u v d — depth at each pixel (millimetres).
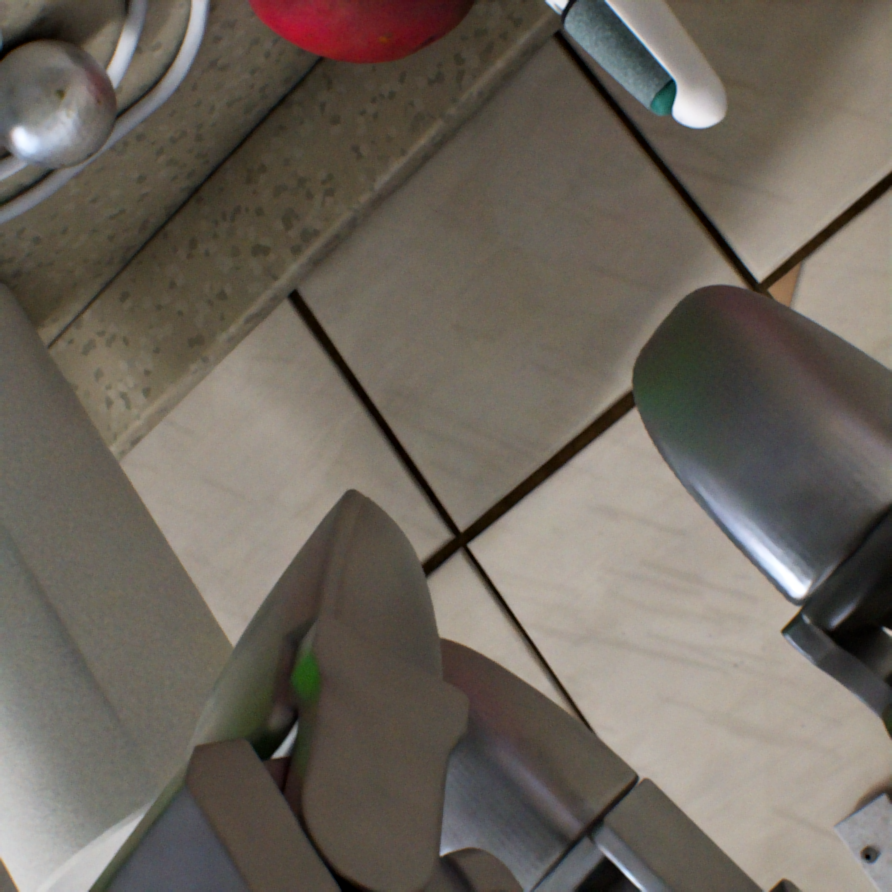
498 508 641
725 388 164
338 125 649
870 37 567
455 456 648
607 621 618
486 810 184
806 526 160
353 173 646
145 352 697
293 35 533
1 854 577
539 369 630
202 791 102
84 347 713
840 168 573
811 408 159
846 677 163
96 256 683
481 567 645
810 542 160
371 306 665
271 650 127
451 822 187
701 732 601
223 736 123
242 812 103
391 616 133
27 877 562
